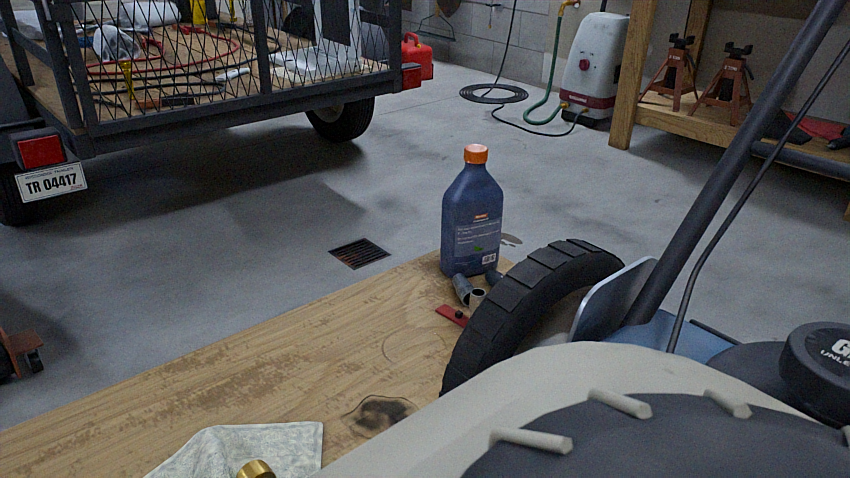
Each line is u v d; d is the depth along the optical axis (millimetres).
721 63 2908
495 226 1075
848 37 2516
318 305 1023
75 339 1610
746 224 2220
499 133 3030
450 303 1033
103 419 801
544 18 3574
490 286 1080
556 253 625
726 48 2530
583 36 3035
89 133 1623
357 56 2169
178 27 1665
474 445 237
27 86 1935
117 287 1819
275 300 1771
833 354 325
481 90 3687
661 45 3098
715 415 209
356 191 2422
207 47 2452
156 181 2476
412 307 1022
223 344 933
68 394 1437
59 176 1658
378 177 2544
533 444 203
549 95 3609
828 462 192
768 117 583
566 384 267
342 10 2165
